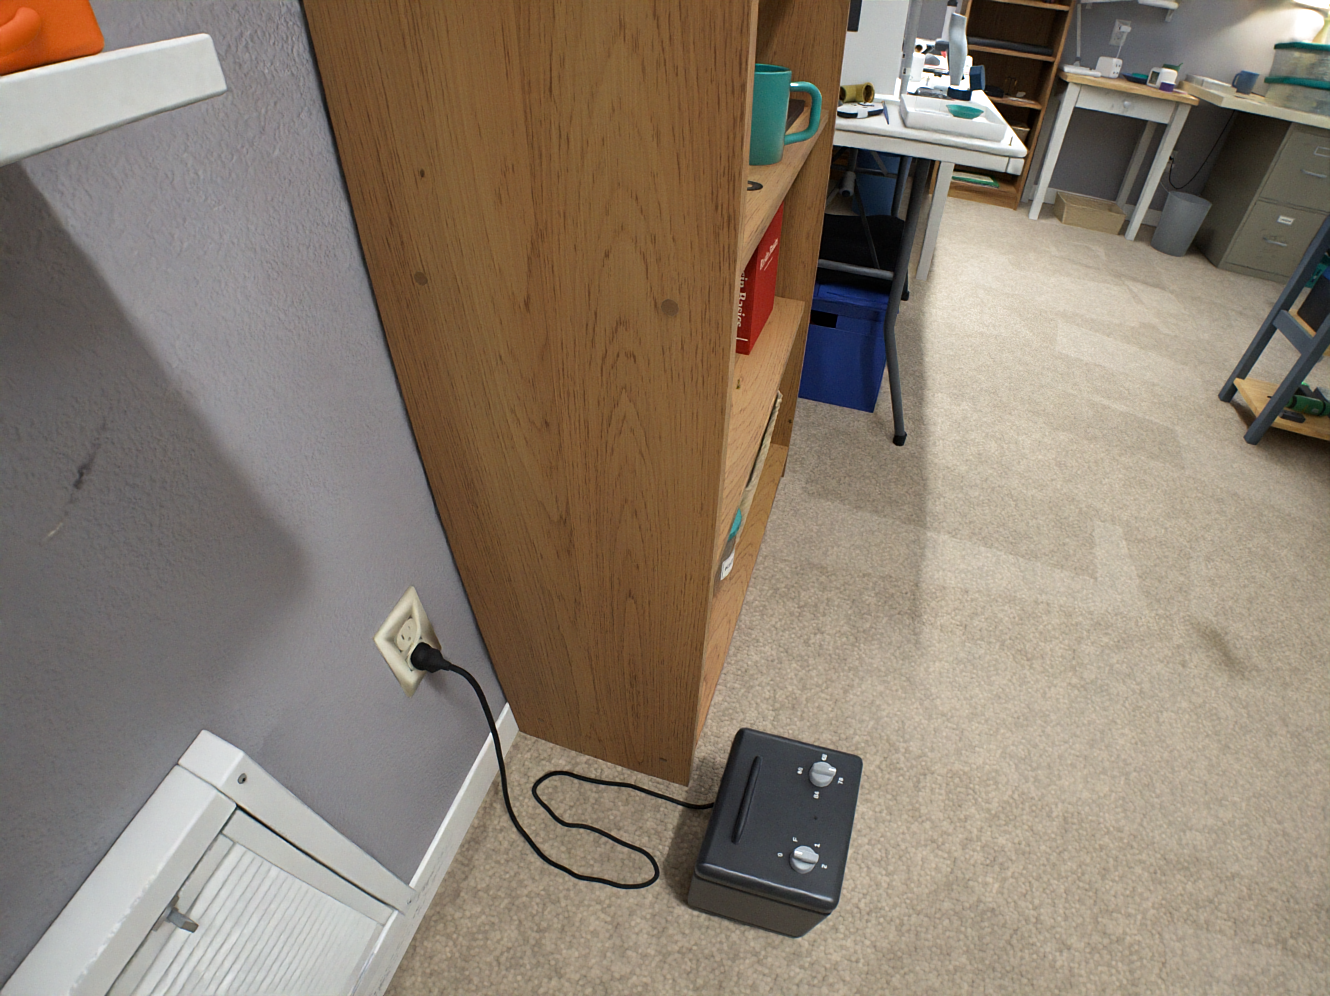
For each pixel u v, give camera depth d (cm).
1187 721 92.8
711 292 37.7
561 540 59.3
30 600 26.5
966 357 179.6
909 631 110.4
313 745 51.2
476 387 49.7
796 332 106.2
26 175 22.3
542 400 48.3
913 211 111.9
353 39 32.9
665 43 28.7
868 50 107.7
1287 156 209.0
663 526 53.3
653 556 56.3
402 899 62.4
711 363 41.2
